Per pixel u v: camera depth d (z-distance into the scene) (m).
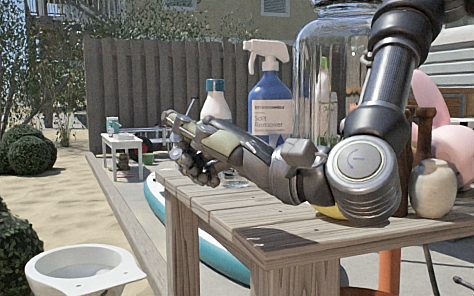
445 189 0.575
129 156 6.483
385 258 1.816
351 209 0.425
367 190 0.394
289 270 0.508
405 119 0.440
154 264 2.384
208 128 0.481
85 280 1.437
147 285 2.345
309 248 0.496
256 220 0.593
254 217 0.607
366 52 0.532
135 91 7.228
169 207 0.945
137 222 3.167
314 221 0.586
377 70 0.483
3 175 5.606
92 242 3.035
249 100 0.957
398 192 0.425
